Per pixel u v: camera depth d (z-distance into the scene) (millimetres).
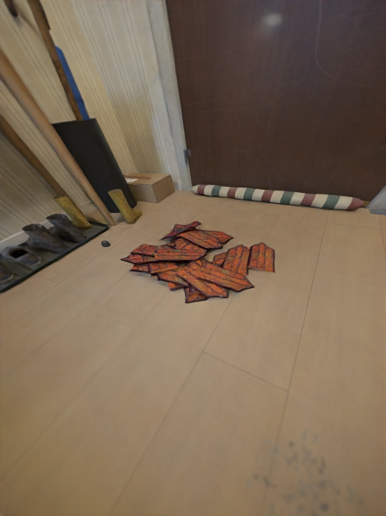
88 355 443
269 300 514
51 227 869
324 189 847
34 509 276
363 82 552
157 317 505
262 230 775
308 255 637
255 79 642
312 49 541
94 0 645
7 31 587
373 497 258
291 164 818
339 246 657
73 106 632
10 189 743
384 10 450
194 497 272
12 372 429
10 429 350
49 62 693
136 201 1129
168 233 755
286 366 389
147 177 1073
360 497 259
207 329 466
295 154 780
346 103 601
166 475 290
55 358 445
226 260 635
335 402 338
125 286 603
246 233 769
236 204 979
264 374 381
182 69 701
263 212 889
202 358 415
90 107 863
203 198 1075
